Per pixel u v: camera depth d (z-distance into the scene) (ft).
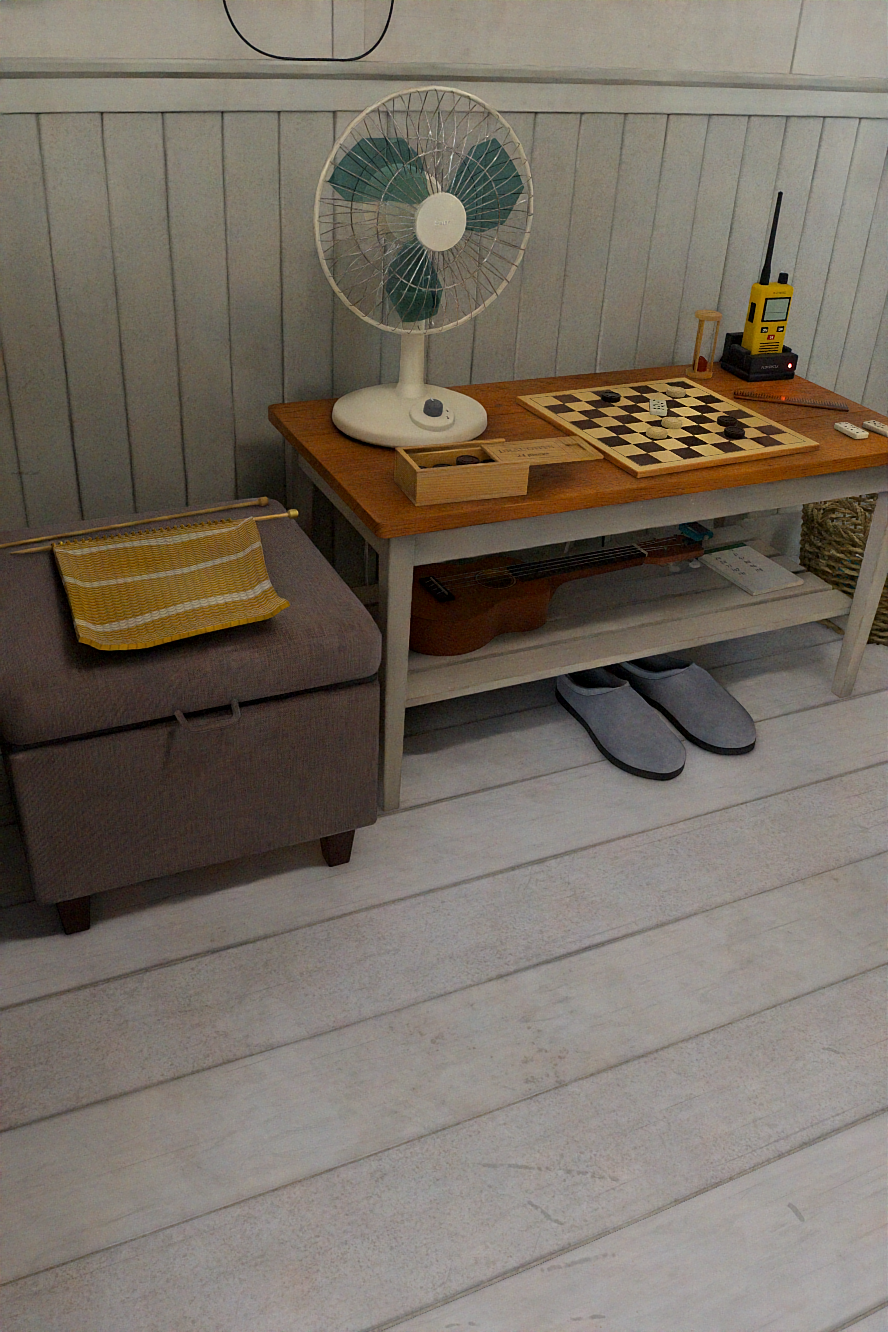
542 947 4.337
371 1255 3.256
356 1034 3.941
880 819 5.103
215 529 4.511
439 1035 3.955
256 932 4.332
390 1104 3.702
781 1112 3.741
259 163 4.844
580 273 5.757
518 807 5.058
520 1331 3.087
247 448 5.473
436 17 4.870
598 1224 3.372
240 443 5.445
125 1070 3.761
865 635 5.784
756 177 5.907
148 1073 3.756
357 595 5.628
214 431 5.360
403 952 4.281
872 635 6.429
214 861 4.279
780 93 5.699
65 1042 3.844
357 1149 3.553
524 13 5.016
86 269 4.763
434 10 4.852
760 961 4.325
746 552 6.212
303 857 4.707
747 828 5.007
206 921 4.367
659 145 5.584
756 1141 3.642
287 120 4.804
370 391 5.051
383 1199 3.410
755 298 5.771
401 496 4.386
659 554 5.768
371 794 4.444
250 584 4.050
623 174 5.583
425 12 4.840
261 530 4.614
